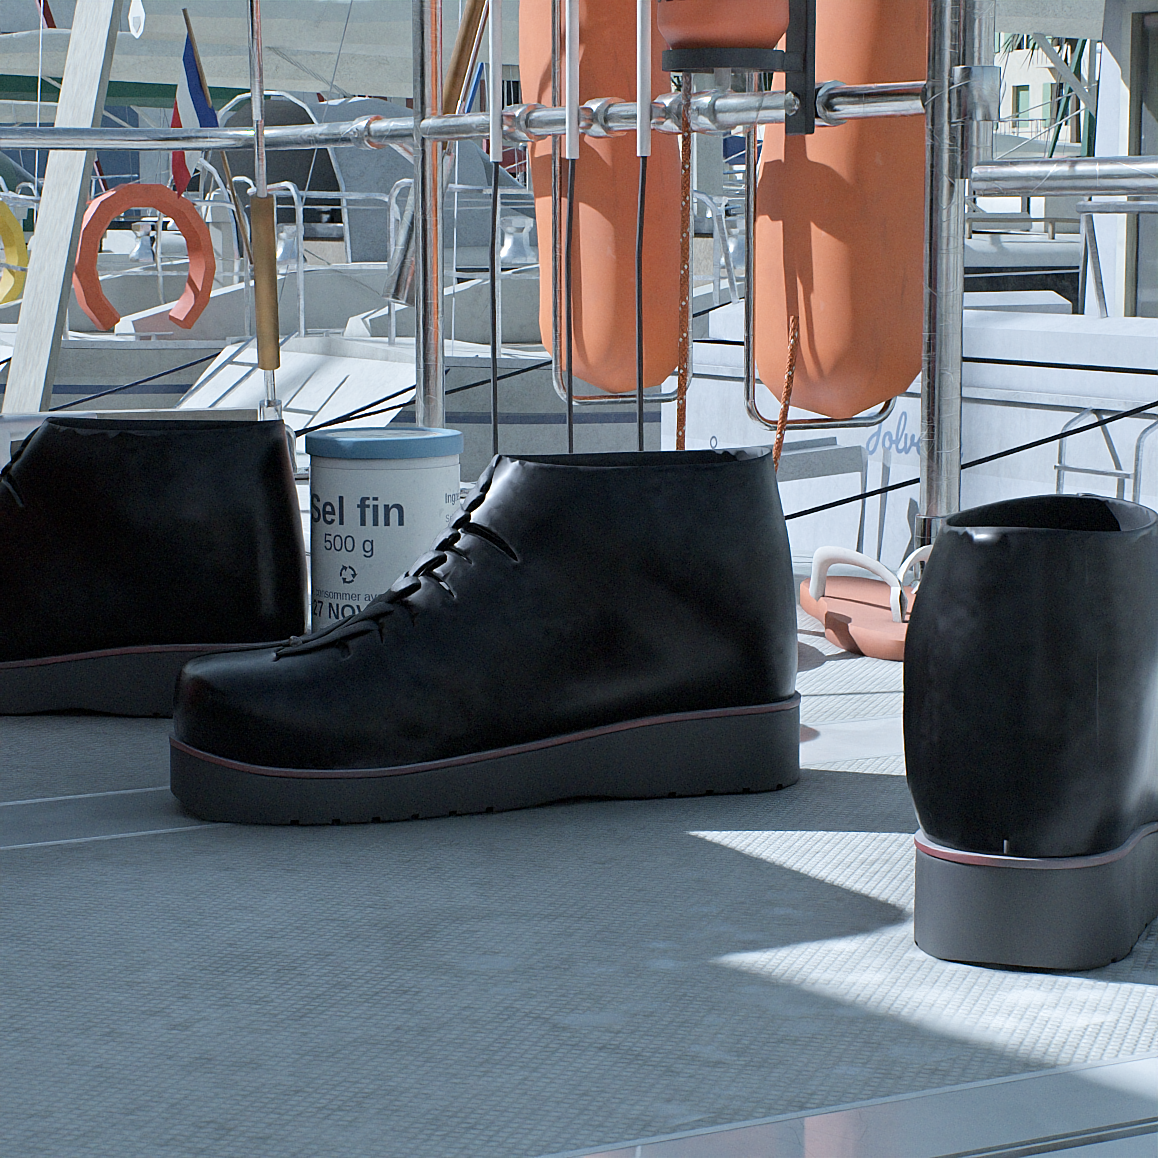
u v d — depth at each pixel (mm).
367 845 1090
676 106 1992
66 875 1042
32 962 922
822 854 1074
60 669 1365
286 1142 744
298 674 1128
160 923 972
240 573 1343
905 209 1939
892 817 1139
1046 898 901
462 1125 757
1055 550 899
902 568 1584
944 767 912
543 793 1154
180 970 912
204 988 891
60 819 1138
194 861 1064
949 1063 811
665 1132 751
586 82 2234
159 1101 778
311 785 1120
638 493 1152
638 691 1158
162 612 1350
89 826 1125
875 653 1540
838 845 1089
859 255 1942
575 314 2261
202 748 1131
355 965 917
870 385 1966
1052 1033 841
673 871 1047
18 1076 801
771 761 1186
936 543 939
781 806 1160
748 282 1993
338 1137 747
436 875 1041
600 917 979
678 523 1154
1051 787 899
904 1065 809
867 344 1949
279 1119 762
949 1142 743
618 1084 792
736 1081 795
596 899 1004
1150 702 927
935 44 1708
